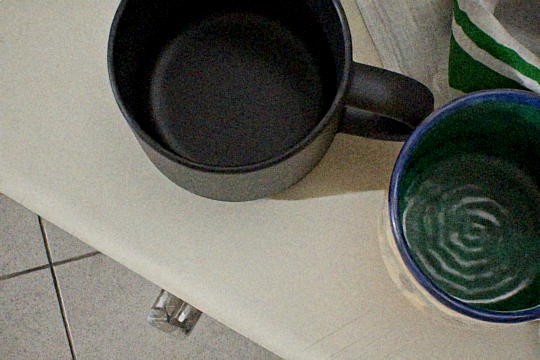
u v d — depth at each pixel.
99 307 1.329
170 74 0.555
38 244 1.340
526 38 0.557
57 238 1.340
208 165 0.472
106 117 0.563
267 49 0.556
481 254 0.539
